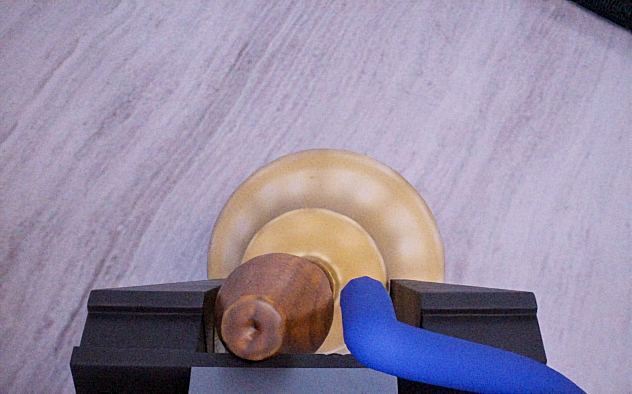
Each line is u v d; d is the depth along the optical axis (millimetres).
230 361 198
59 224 449
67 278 430
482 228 450
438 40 528
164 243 443
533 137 485
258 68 513
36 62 515
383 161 474
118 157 474
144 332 210
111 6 543
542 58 521
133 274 432
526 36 531
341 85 506
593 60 521
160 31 530
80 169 469
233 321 196
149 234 446
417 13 541
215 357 199
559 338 414
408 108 496
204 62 515
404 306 255
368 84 506
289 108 495
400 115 493
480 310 213
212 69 512
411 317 236
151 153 476
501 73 513
